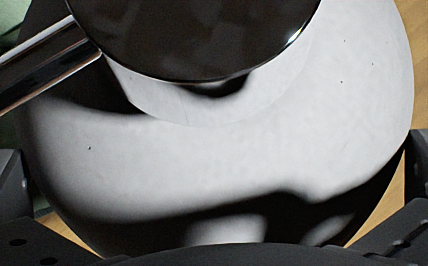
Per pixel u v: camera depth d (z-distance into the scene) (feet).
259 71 0.447
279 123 0.597
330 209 0.634
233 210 0.610
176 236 0.624
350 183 0.632
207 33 0.441
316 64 0.604
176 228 0.619
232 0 0.444
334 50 0.611
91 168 0.619
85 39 0.459
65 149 0.627
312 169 0.611
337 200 0.633
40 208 1.657
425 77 1.751
